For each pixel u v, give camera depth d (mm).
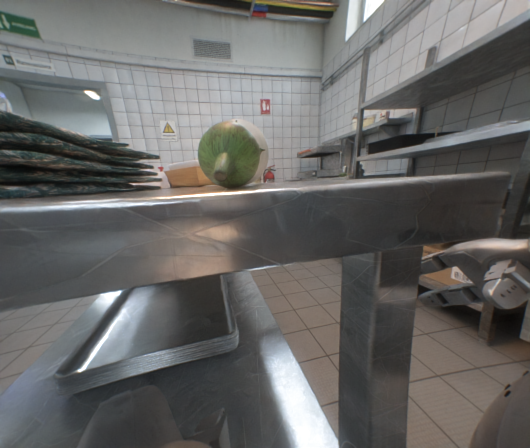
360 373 181
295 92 3146
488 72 1348
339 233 112
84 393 405
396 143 1469
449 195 123
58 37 2467
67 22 2460
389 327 164
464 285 350
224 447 123
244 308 618
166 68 2716
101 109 5326
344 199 108
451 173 1703
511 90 1414
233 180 164
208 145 152
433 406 856
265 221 101
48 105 5114
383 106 1713
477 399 889
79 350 442
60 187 196
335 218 109
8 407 403
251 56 2911
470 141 1086
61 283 86
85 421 360
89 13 2481
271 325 540
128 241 88
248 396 371
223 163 140
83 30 2495
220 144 149
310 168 3463
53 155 178
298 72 3058
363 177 1941
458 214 127
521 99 1381
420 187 117
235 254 101
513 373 1001
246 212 97
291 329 1269
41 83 2533
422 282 1376
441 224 126
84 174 230
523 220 1064
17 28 2400
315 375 975
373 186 111
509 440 126
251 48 2892
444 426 799
